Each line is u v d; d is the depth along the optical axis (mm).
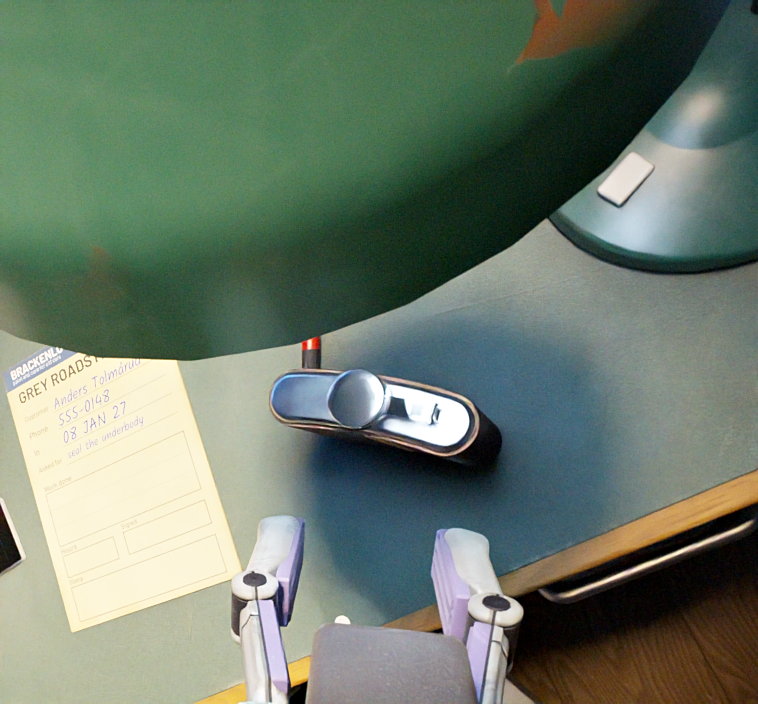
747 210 331
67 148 73
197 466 491
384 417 324
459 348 410
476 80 68
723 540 412
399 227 78
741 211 332
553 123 74
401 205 75
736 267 348
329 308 87
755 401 345
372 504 435
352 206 74
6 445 578
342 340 443
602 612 1014
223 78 67
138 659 518
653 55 76
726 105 326
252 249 78
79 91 70
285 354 461
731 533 409
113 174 74
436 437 313
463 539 197
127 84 68
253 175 72
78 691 544
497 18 65
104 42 66
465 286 408
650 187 348
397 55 66
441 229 80
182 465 497
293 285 83
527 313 393
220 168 72
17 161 76
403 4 64
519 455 396
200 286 83
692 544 419
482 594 174
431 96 68
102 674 533
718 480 353
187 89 68
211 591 489
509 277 397
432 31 65
